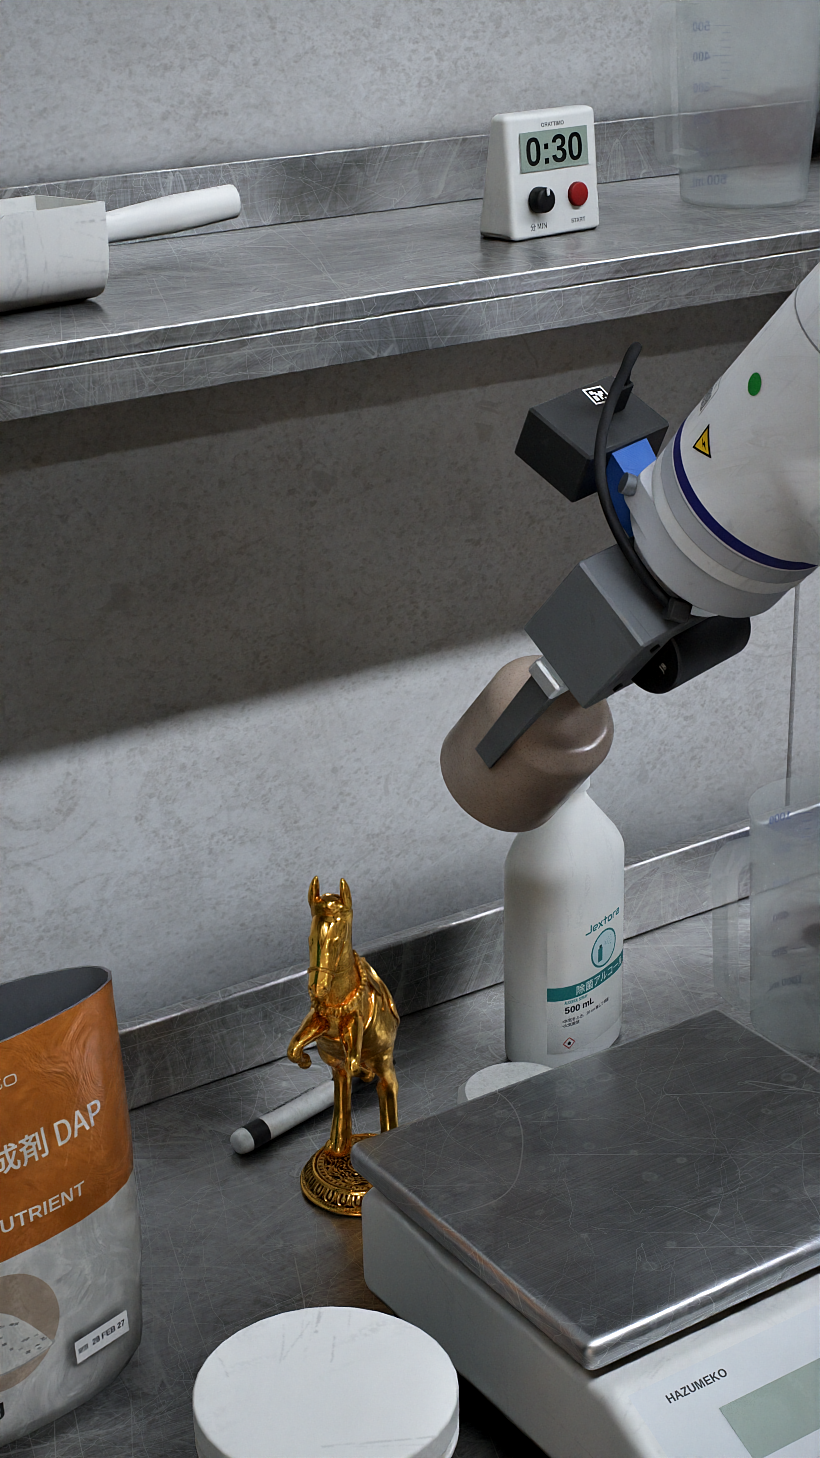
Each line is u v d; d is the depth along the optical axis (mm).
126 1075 1453
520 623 1590
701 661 1162
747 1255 1115
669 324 1580
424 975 1571
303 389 1428
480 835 1632
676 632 1142
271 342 1138
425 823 1599
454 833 1617
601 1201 1162
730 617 1173
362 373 1449
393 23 1380
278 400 1420
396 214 1397
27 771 1403
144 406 1368
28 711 1390
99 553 1383
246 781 1500
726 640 1172
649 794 1715
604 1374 1072
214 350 1121
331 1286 1284
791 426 1011
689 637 1153
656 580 1135
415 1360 1003
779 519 1049
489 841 1639
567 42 1456
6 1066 1101
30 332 1092
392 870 1595
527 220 1296
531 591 1586
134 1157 1413
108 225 1169
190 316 1119
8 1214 1118
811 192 1448
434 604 1541
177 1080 1478
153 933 1496
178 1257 1313
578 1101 1253
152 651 1426
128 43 1287
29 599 1366
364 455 1470
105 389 1094
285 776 1516
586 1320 1070
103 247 1136
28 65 1258
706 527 1073
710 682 1714
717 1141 1212
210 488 1412
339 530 1478
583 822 1450
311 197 1377
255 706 1484
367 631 1517
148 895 1484
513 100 1447
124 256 1281
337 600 1495
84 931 1465
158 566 1409
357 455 1467
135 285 1198
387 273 1214
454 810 1610
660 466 1103
